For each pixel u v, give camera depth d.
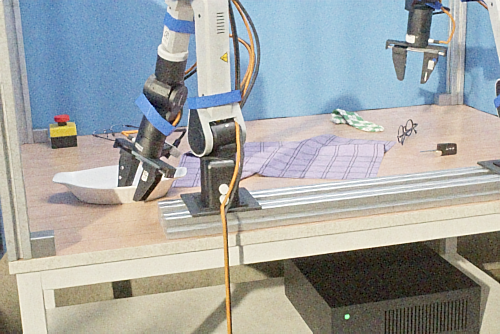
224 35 1.404
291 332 2.107
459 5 2.404
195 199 1.488
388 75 2.448
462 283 2.037
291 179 1.767
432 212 1.535
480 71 2.367
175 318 2.211
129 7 2.203
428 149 1.973
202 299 2.323
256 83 2.355
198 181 1.771
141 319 2.213
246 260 1.475
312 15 2.342
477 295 2.021
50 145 2.160
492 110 2.333
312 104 2.407
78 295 2.686
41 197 1.706
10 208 1.335
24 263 1.364
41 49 2.182
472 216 1.571
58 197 1.702
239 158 1.421
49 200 1.684
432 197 1.549
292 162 1.889
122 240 1.437
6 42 1.268
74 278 1.403
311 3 2.332
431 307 1.996
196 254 1.448
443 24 2.457
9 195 1.330
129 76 2.249
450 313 2.014
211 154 1.455
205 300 2.316
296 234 1.476
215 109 1.425
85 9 2.183
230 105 1.444
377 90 2.456
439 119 2.292
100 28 2.205
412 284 2.042
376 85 2.452
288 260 2.257
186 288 2.770
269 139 2.134
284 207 1.470
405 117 2.333
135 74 2.251
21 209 1.340
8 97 1.289
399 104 2.478
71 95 2.227
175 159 1.970
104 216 1.570
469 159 1.871
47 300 2.296
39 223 1.544
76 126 2.251
